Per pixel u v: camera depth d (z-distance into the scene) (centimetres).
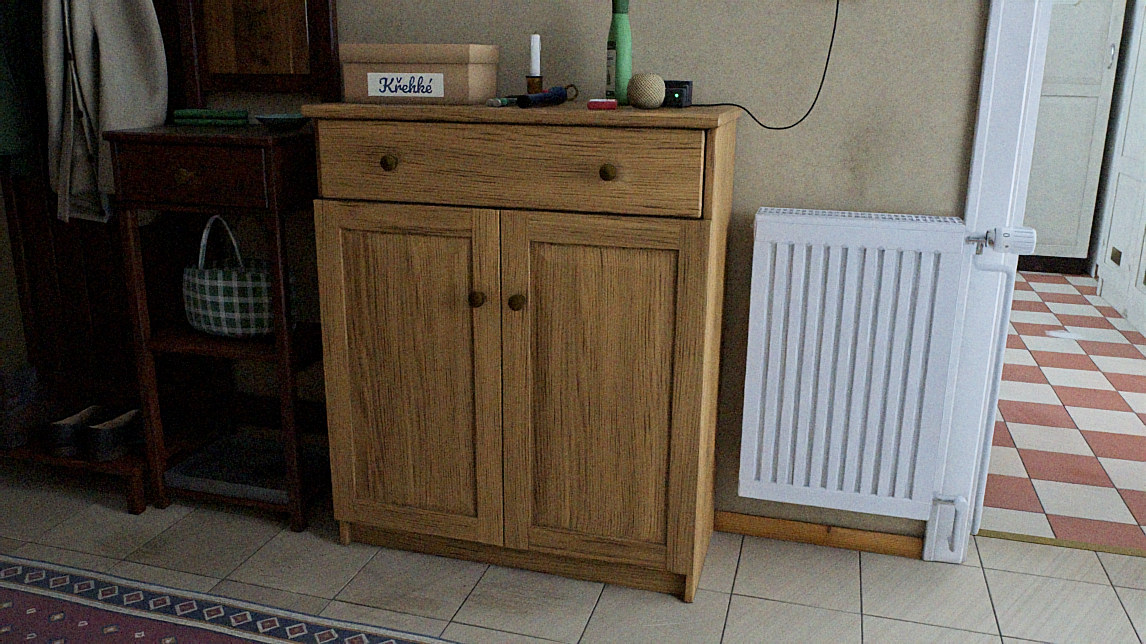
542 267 172.0
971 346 185.6
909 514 186.0
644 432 174.6
